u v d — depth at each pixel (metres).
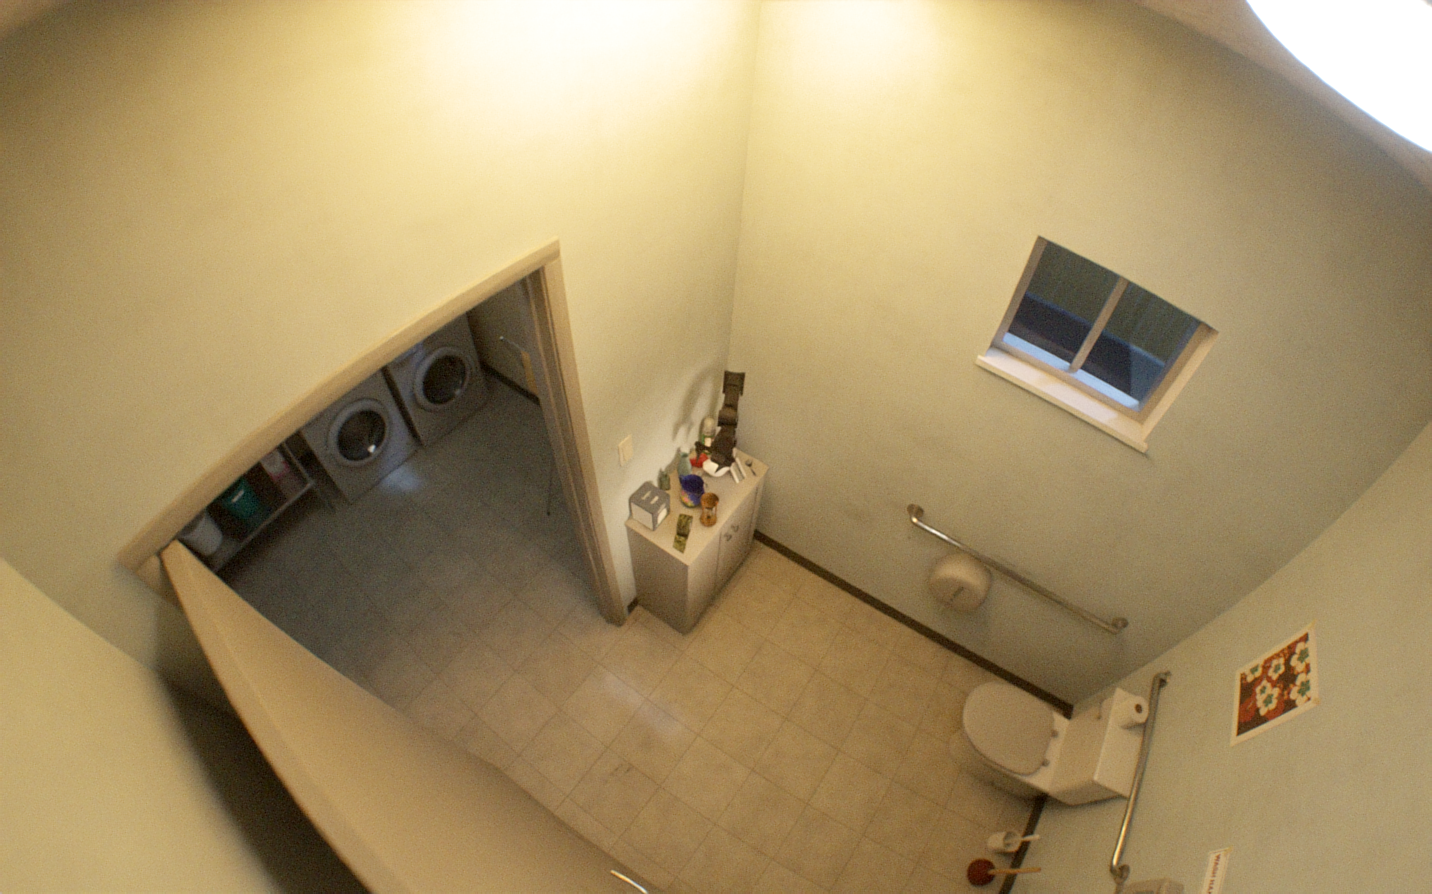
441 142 0.786
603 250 1.313
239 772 0.650
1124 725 1.609
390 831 0.494
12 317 0.274
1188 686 1.496
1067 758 1.805
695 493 2.152
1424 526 0.630
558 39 0.857
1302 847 0.582
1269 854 0.672
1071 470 1.643
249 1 0.383
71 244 0.327
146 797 0.355
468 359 3.270
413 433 3.320
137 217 0.403
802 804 2.132
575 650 2.568
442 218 0.873
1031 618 2.172
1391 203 0.564
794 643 2.681
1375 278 0.685
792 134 1.513
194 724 0.623
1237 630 1.363
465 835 0.735
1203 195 0.929
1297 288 0.867
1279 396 1.036
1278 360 0.994
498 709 2.315
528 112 0.905
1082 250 1.225
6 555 0.314
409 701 2.266
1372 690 0.627
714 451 1.973
